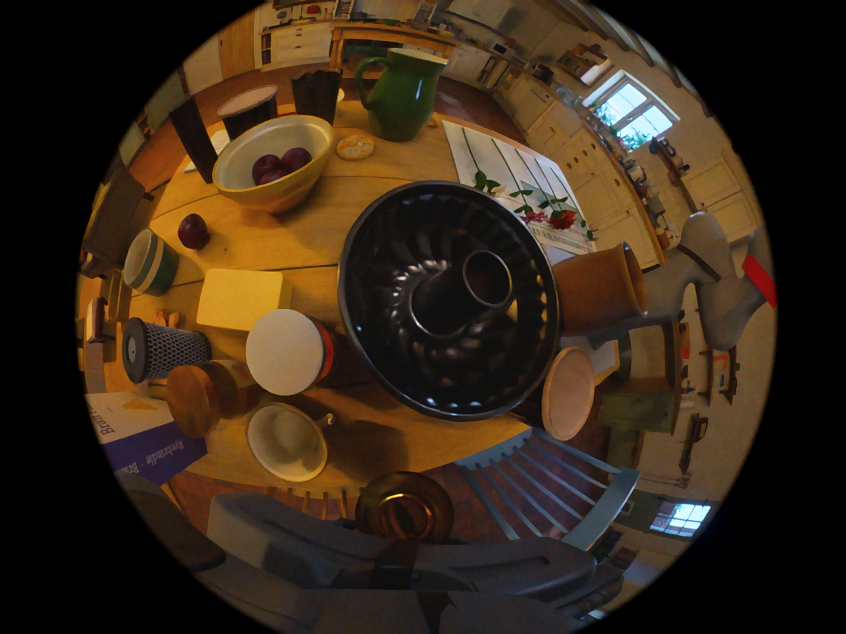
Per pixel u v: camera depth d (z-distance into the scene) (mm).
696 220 104
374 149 304
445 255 294
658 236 903
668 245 861
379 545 61
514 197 375
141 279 81
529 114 1779
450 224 255
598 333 358
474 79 2040
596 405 1508
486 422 277
